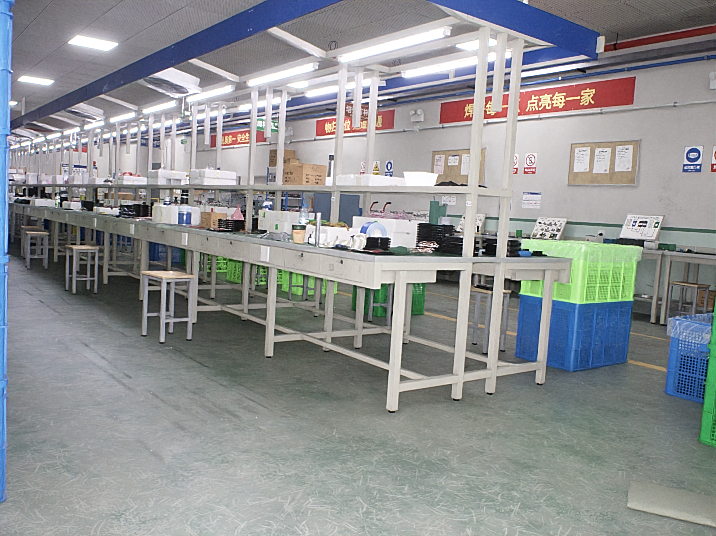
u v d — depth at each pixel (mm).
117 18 7846
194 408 2913
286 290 7184
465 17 3028
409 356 4277
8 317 4725
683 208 6884
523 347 4535
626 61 7252
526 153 8544
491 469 2415
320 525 1902
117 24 8119
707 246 6685
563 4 6361
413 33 3338
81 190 18877
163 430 2607
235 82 4985
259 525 1878
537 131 8406
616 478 2398
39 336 4166
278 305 5369
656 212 7125
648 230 7083
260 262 3710
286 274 7194
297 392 3273
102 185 8343
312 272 3281
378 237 3276
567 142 8042
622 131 7445
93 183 8635
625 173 7406
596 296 4174
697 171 6757
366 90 5444
